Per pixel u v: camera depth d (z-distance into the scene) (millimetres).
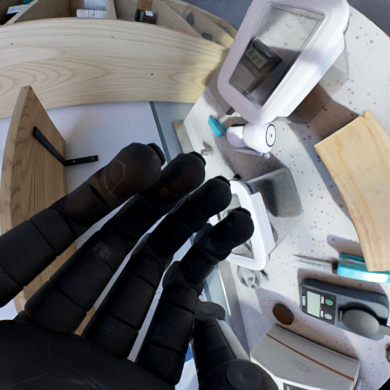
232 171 400
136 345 283
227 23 863
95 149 480
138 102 619
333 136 116
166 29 319
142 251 77
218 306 67
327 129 163
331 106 148
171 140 600
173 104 686
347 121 130
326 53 55
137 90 541
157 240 79
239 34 115
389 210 60
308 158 206
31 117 220
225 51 429
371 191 79
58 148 371
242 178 382
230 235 65
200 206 71
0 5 227
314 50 61
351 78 106
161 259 78
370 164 80
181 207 80
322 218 185
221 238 70
